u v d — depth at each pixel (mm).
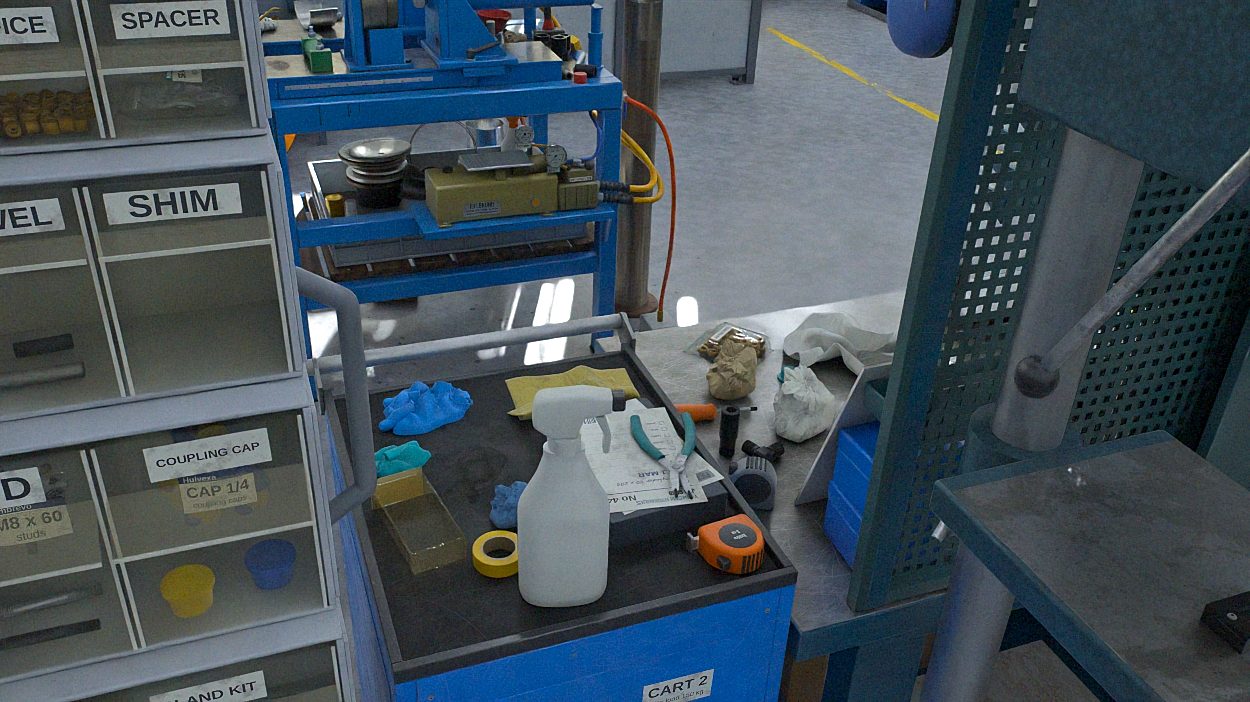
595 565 1171
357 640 1642
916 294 1095
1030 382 851
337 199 3454
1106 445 1055
